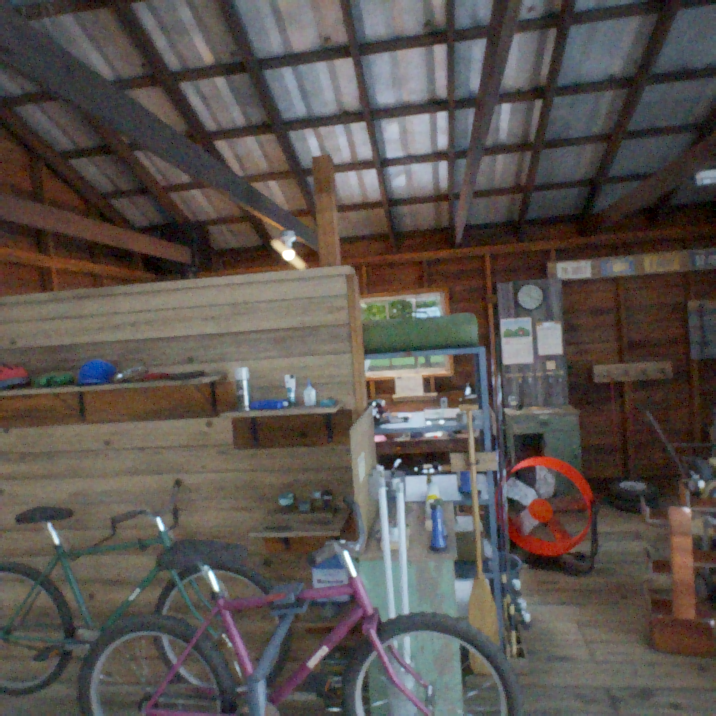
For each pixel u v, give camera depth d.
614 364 5.081
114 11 2.903
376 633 1.478
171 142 2.092
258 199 3.102
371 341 2.757
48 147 4.035
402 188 4.668
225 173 2.626
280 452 2.669
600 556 3.938
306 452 2.650
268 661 1.297
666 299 5.086
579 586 3.527
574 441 4.792
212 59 3.398
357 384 2.591
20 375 2.646
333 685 2.535
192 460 2.736
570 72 3.529
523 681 2.650
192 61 3.394
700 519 3.617
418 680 1.528
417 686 2.130
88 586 2.857
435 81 3.596
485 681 2.625
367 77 3.549
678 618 2.759
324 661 2.532
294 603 1.499
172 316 2.708
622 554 3.944
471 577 2.713
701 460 3.654
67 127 3.916
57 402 2.822
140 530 2.797
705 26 3.234
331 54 3.337
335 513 2.573
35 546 2.887
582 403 5.244
